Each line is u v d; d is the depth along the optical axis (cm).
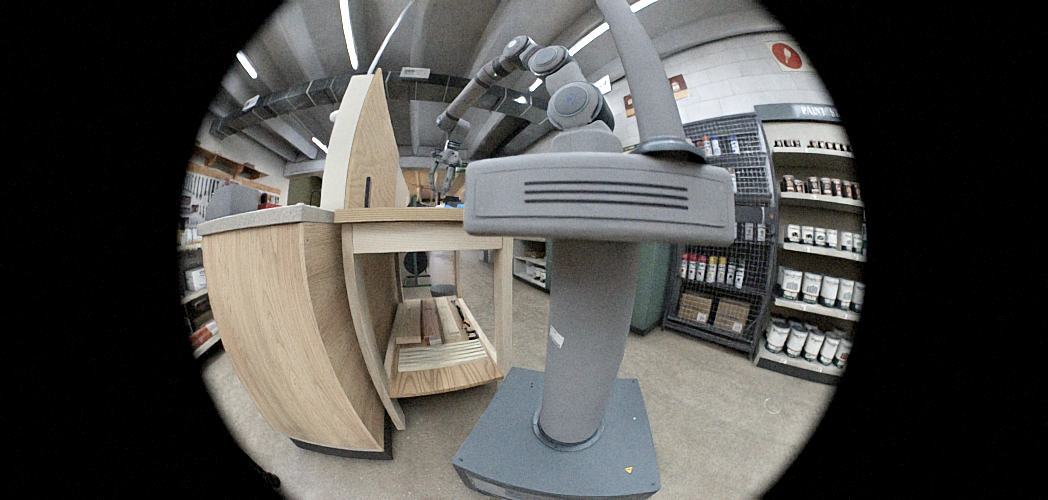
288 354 20.2
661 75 11.6
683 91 112.8
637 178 13.7
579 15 101.0
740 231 95.0
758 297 76.9
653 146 12.6
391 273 133.6
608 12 11.9
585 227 15.6
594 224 15.3
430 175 77.5
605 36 125.7
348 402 28.5
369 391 44.6
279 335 19.3
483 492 26.1
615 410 42.6
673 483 18.4
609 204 14.7
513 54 37.9
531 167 16.4
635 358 106.4
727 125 69.6
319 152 307.8
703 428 36.1
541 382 59.8
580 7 89.1
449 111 59.7
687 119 121.5
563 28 125.5
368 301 69.8
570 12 99.0
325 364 26.5
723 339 84.2
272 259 19.3
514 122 378.5
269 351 16.1
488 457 29.1
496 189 17.3
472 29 126.5
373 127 61.9
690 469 20.3
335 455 20.6
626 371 95.1
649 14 69.3
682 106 121.3
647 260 126.4
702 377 68.5
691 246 140.5
